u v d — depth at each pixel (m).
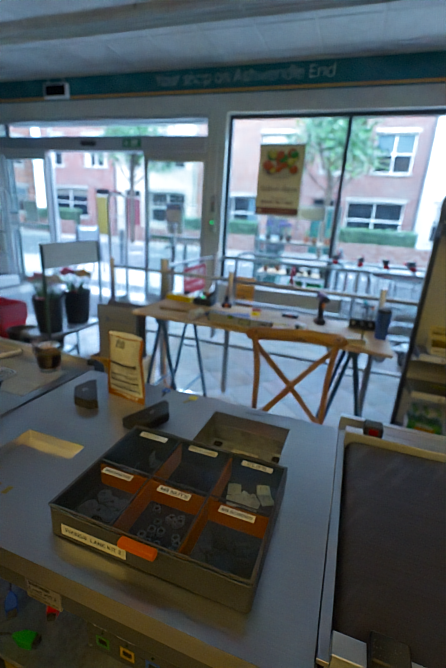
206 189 4.937
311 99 4.216
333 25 3.426
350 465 0.805
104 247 13.520
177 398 1.036
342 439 0.890
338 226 5.261
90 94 5.118
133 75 4.835
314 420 1.708
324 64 4.066
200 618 0.474
